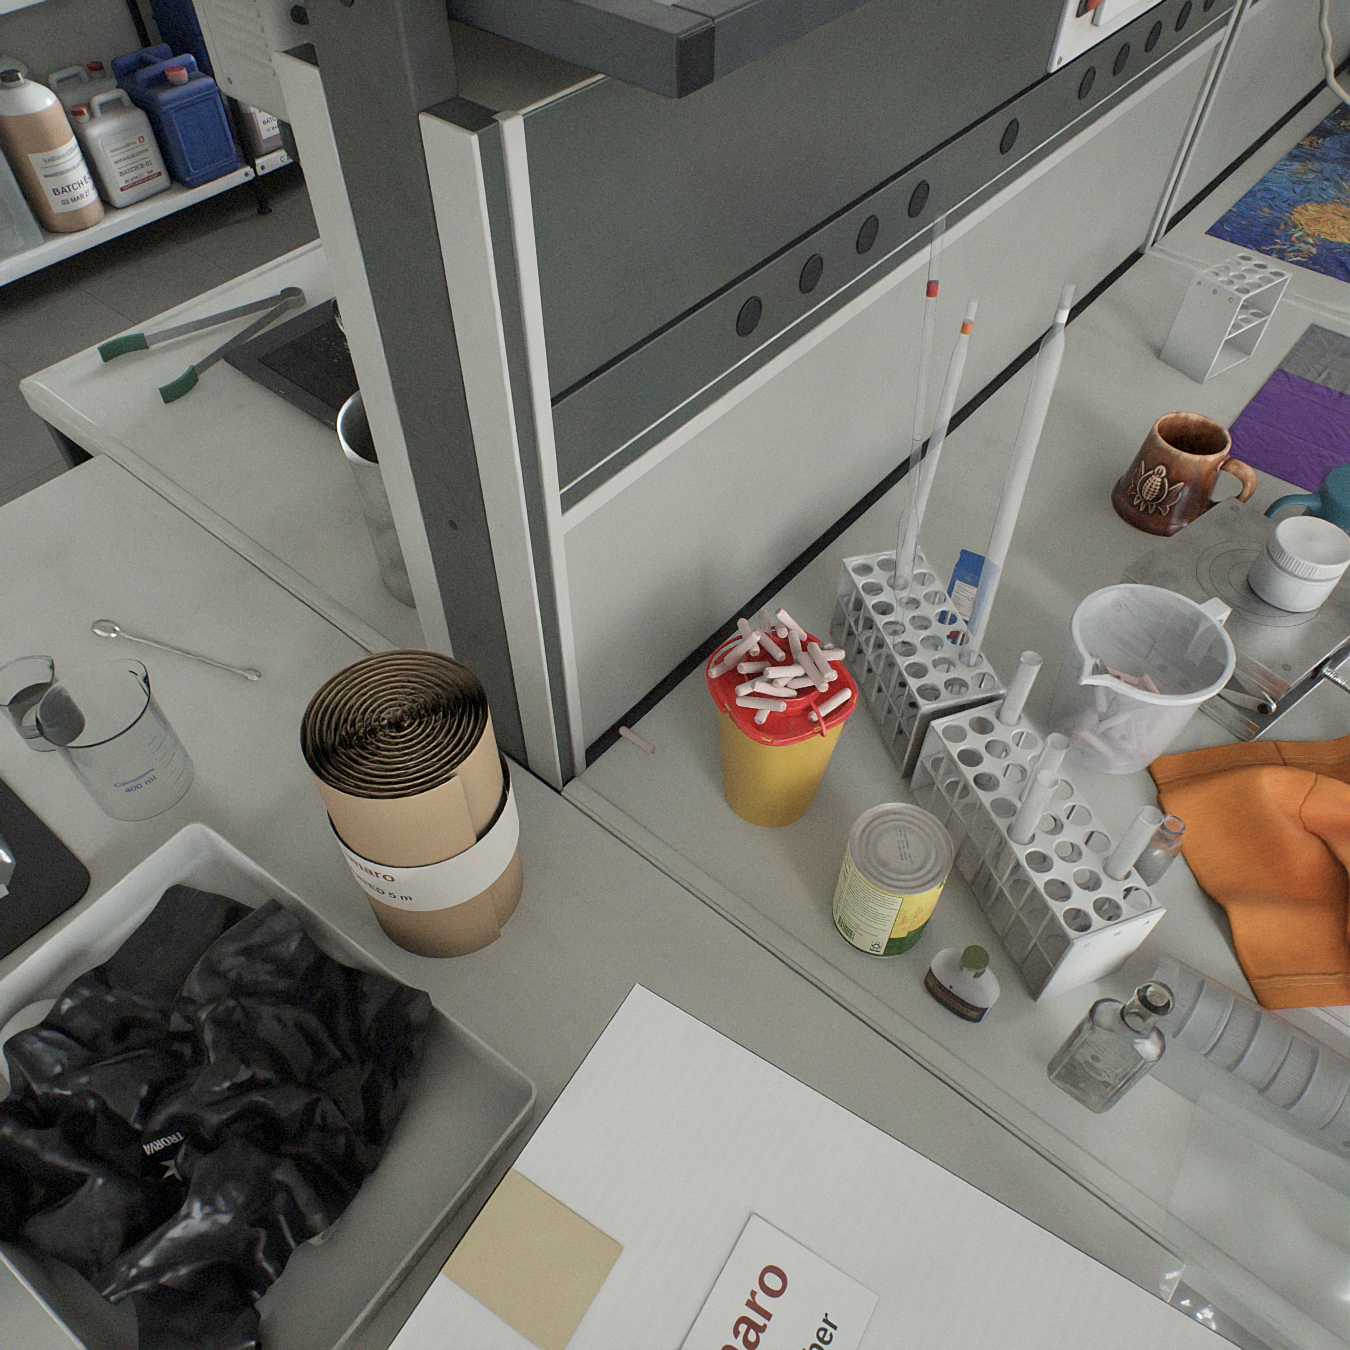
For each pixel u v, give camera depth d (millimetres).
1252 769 881
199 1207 621
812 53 657
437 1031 763
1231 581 950
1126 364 1308
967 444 1206
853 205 793
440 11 484
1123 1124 732
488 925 792
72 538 1096
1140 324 1365
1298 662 890
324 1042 736
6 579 1058
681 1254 449
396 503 771
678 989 792
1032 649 1009
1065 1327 434
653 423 729
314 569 1070
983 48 824
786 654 807
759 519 949
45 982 780
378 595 1048
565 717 847
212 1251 634
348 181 569
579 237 578
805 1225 457
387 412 697
